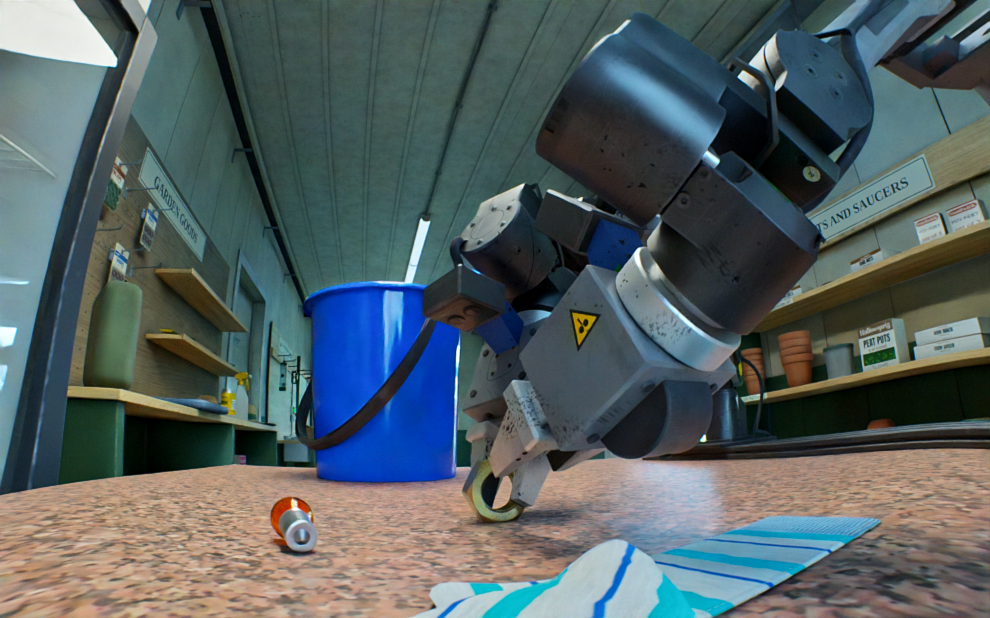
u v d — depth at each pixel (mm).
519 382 231
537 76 2774
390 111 3052
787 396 1814
